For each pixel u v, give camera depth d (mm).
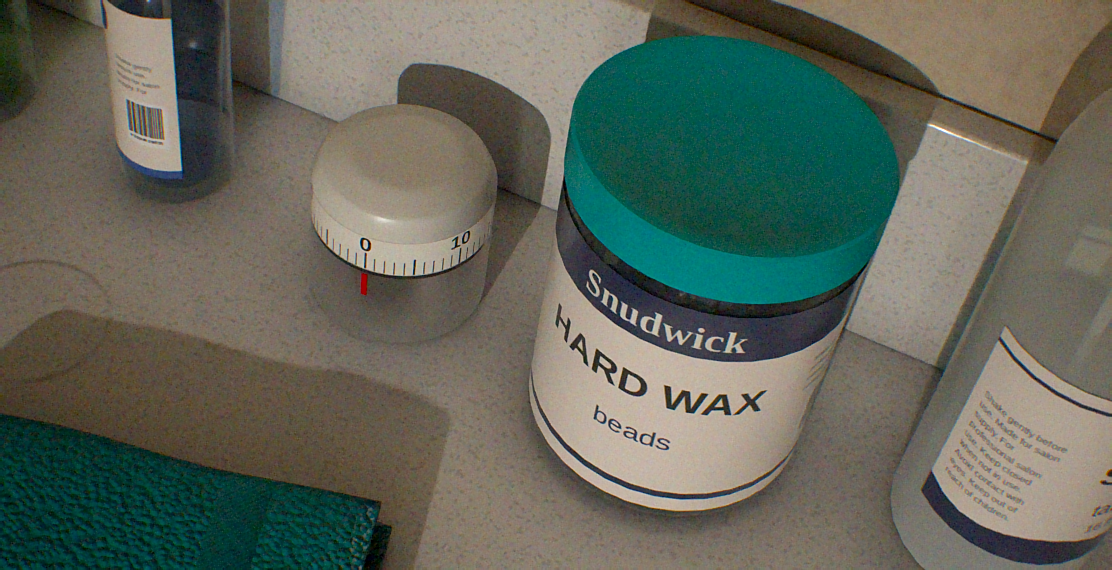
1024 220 388
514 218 550
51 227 518
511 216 551
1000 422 409
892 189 403
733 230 385
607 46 494
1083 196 452
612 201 387
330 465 464
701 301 488
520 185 553
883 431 502
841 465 490
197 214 531
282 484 434
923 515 454
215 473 433
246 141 561
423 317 491
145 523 417
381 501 439
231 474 434
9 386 468
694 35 476
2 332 483
